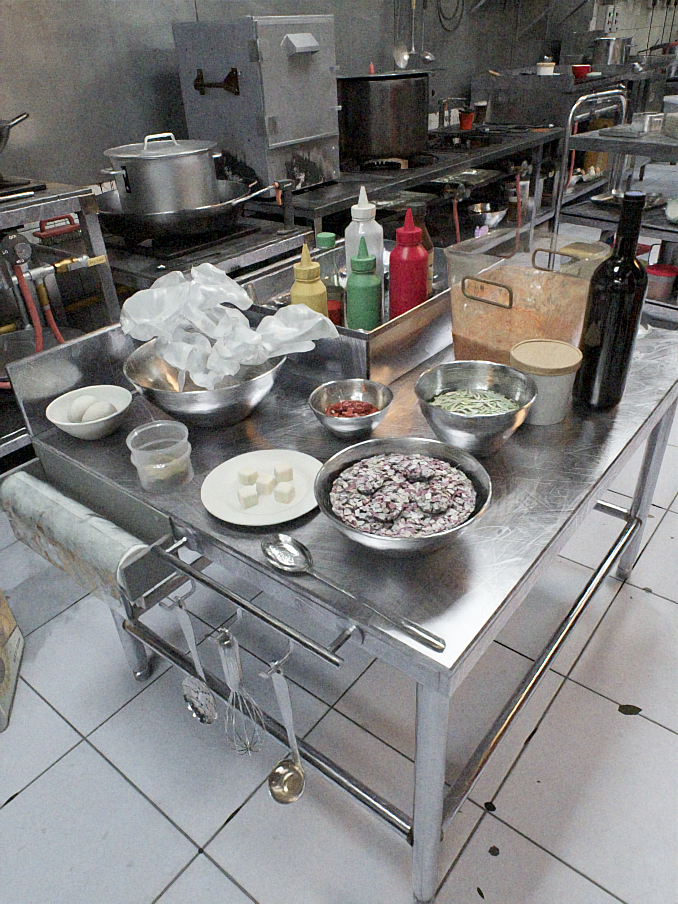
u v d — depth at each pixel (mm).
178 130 2555
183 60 2293
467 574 715
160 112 2472
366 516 713
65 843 1071
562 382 931
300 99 2276
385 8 3246
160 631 1448
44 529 917
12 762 1198
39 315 2240
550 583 1517
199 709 882
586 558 1582
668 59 4608
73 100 2209
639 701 1245
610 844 1031
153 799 1127
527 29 4216
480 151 3082
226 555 786
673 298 2517
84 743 1224
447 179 3333
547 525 779
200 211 1928
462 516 706
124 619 1230
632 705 1237
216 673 1345
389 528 702
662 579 1512
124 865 1038
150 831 1081
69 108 2207
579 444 924
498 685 1289
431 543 672
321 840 1057
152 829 1084
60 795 1140
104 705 1292
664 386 1058
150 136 1989
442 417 845
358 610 678
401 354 1108
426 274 1147
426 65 3640
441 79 3790
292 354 1140
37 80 2101
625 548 1352
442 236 3457
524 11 4265
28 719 1273
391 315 1189
